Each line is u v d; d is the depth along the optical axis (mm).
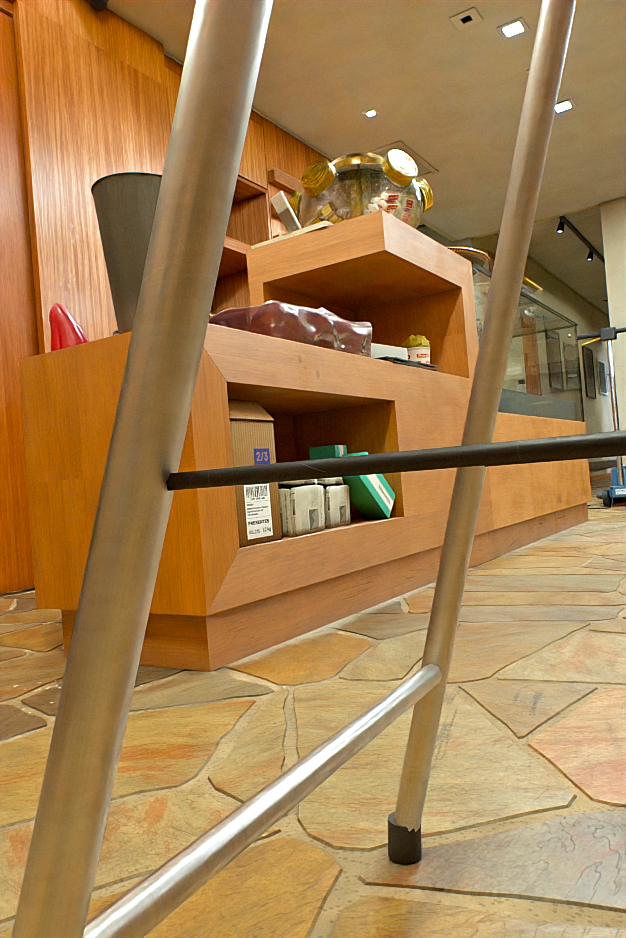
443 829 631
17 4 2710
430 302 2402
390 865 580
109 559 214
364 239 1920
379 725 444
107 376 1322
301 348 1516
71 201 2843
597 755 763
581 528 3295
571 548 2572
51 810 219
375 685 1079
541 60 476
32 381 1438
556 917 502
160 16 3176
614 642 1221
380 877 564
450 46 3571
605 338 4531
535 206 495
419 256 2072
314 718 951
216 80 206
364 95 3960
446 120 4316
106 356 1322
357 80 3806
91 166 2942
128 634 218
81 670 216
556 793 683
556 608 1542
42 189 2732
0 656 1504
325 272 2051
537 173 488
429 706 559
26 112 2702
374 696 1025
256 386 1396
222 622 1271
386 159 2078
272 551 1377
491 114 4288
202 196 208
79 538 1376
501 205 5789
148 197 1338
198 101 206
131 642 220
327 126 4271
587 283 9494
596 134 4667
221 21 204
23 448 2625
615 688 978
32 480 1447
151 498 215
